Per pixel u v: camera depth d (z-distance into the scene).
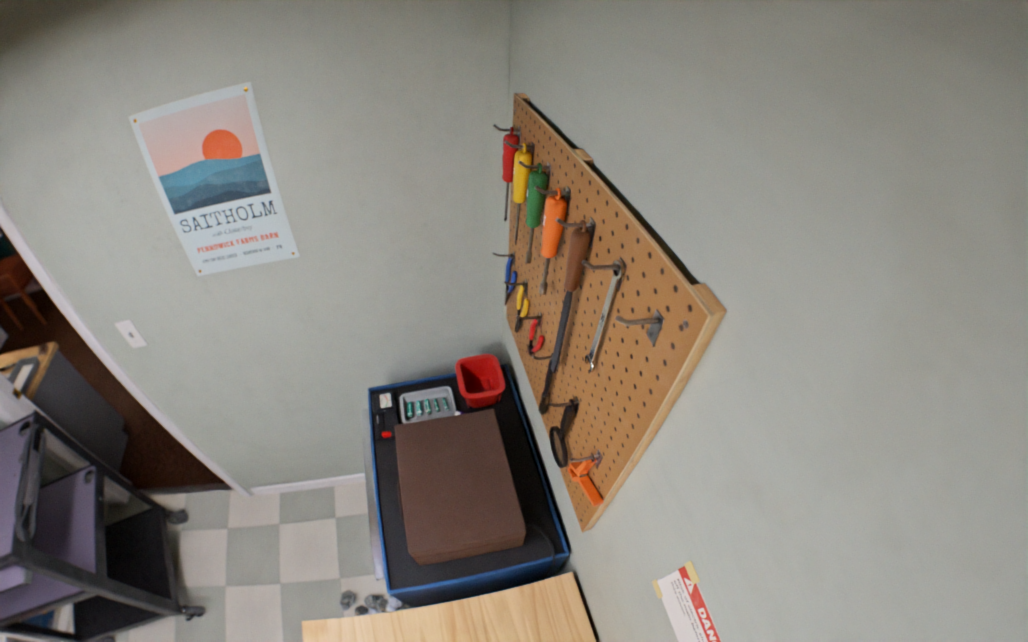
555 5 0.512
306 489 1.874
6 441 0.794
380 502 0.997
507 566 0.898
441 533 0.819
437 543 0.803
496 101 0.846
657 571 0.499
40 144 0.535
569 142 0.581
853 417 0.205
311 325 1.160
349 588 1.556
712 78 0.275
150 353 1.043
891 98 0.143
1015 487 0.099
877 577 0.176
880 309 0.180
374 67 0.725
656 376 0.415
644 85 0.367
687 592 0.420
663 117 0.352
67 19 0.411
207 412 1.304
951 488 0.134
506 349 1.379
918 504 0.154
